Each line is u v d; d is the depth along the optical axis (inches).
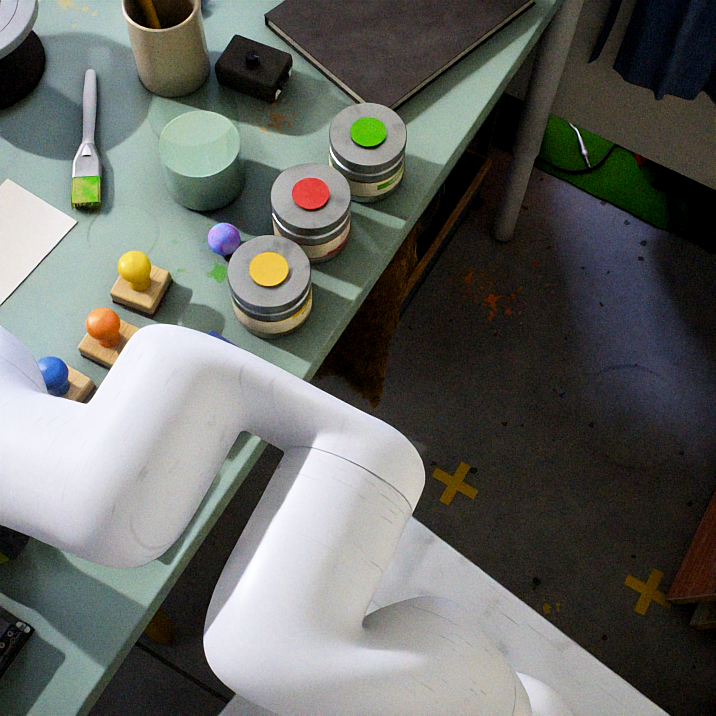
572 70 71.01
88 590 39.50
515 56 51.01
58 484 21.99
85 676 38.15
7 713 37.55
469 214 87.52
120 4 52.09
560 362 81.72
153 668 71.29
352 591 22.32
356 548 22.45
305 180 43.93
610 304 84.01
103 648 38.58
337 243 44.94
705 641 72.60
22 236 46.11
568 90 72.79
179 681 70.95
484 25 50.90
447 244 81.34
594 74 70.22
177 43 46.40
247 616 21.60
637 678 71.46
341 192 43.85
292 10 51.14
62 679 38.09
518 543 75.42
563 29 63.58
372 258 45.96
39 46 50.40
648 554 75.21
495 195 88.39
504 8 51.39
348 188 43.94
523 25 51.88
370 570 22.73
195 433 22.57
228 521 75.82
